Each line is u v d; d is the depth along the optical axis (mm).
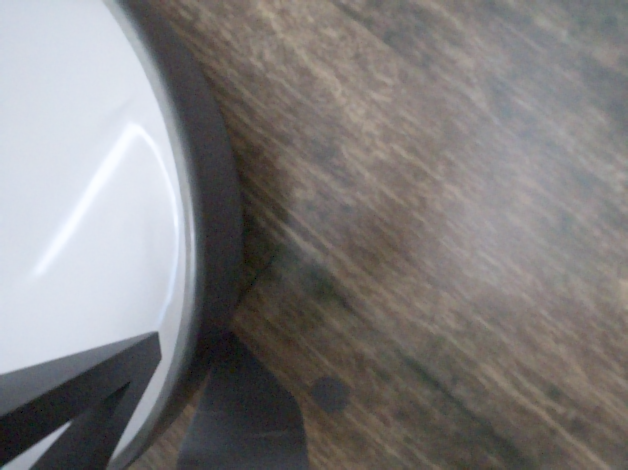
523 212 120
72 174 156
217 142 114
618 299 115
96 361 110
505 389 127
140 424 142
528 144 117
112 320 159
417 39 122
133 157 147
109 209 153
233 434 74
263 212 144
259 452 68
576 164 114
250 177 143
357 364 140
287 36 133
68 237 161
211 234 106
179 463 67
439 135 124
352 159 132
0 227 171
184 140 100
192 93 108
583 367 120
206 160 106
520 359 125
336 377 143
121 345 124
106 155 151
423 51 122
